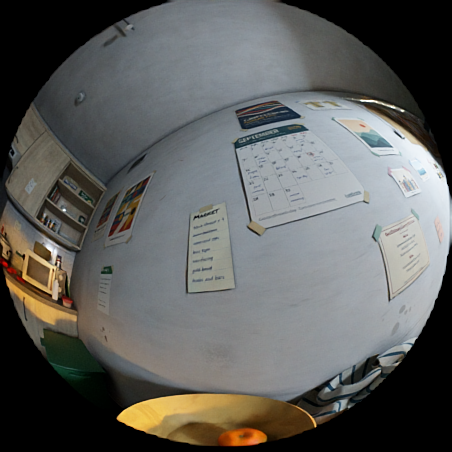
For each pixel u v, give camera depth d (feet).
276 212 0.924
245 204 1.070
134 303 0.997
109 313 1.048
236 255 0.893
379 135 0.763
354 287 0.486
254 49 1.368
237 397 0.328
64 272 1.732
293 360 0.422
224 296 0.783
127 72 1.424
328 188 0.838
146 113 2.705
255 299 0.707
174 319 0.804
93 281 1.509
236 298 0.750
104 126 2.579
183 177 1.648
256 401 0.269
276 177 1.079
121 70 1.281
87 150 3.025
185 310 0.817
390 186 0.558
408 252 0.308
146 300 0.969
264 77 2.069
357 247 0.578
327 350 0.369
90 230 2.746
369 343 0.229
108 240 1.796
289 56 1.363
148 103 2.461
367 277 0.465
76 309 1.464
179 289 0.918
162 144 3.096
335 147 0.985
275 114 1.719
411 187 0.387
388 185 0.572
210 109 2.912
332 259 0.630
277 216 0.907
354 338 0.320
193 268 0.955
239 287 0.779
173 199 1.491
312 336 0.463
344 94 1.623
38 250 1.085
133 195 2.120
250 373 0.453
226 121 2.209
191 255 1.021
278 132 1.413
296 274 0.687
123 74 1.424
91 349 0.805
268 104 2.095
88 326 1.075
